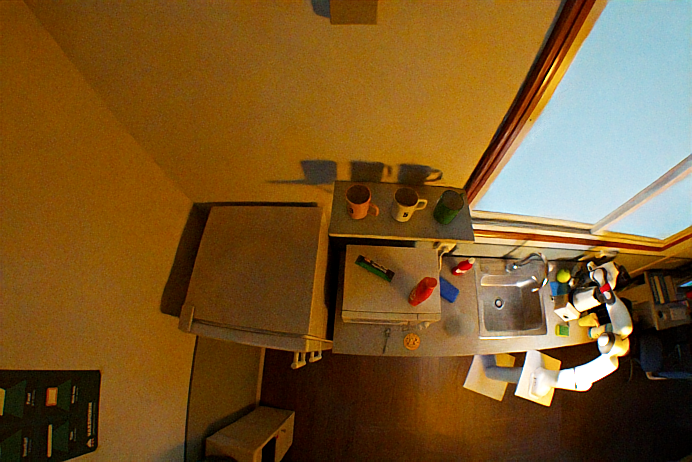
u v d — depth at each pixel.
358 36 0.400
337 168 0.811
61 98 0.350
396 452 1.678
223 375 1.353
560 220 1.026
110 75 0.416
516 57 0.372
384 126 0.627
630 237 0.983
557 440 1.511
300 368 2.021
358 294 1.094
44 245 0.375
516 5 0.272
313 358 1.126
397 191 0.738
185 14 0.326
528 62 0.372
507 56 0.376
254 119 0.622
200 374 1.111
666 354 1.552
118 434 0.529
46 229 0.379
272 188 0.941
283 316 0.832
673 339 1.556
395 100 0.544
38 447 0.256
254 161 0.793
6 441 0.192
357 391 1.922
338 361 2.036
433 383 1.909
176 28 0.351
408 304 1.064
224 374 1.366
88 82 0.413
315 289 0.903
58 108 0.351
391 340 1.253
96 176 0.529
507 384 1.831
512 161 0.741
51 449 0.287
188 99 0.540
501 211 1.045
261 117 0.616
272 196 0.995
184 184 0.924
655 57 0.246
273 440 1.271
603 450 1.335
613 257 1.249
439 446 1.668
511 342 1.192
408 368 1.979
